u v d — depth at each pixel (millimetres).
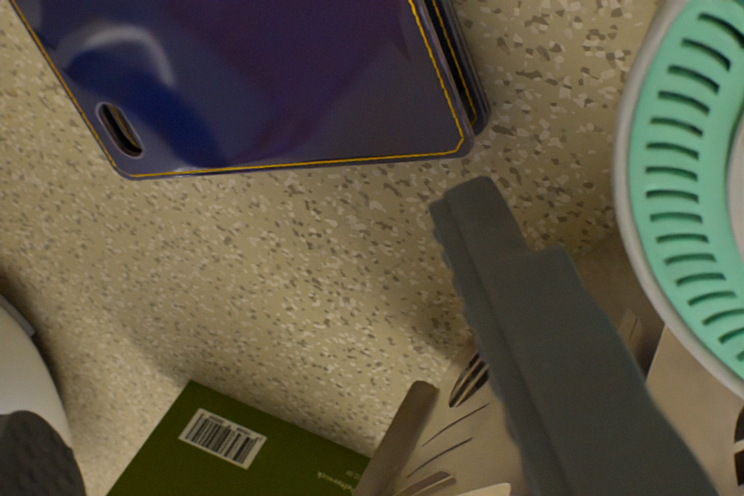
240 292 405
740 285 139
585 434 101
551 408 107
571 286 124
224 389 463
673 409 250
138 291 438
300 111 299
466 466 258
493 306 128
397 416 360
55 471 175
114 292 448
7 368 451
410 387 368
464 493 248
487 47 275
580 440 101
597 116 275
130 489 430
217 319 426
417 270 349
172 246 404
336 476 440
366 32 269
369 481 342
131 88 325
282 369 430
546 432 105
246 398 460
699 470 91
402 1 257
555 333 117
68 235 432
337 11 268
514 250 137
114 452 564
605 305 266
